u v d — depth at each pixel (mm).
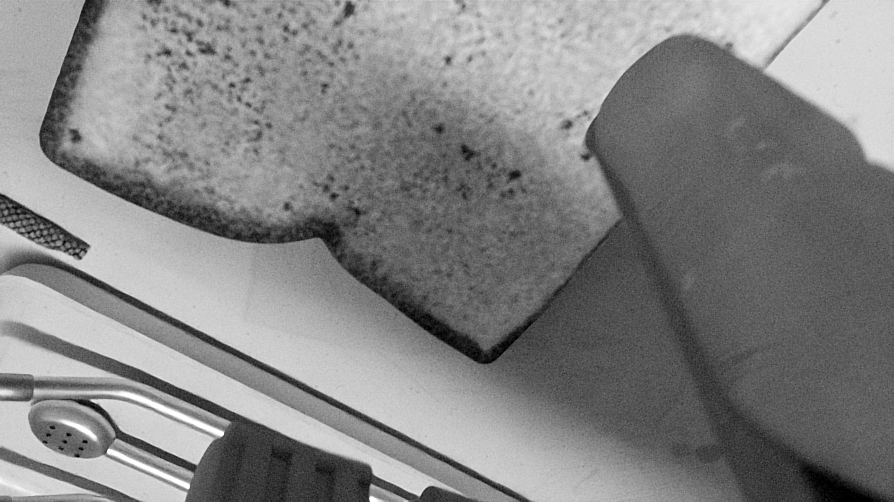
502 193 164
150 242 204
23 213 199
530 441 239
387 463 228
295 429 237
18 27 172
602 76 147
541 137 156
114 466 255
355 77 150
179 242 204
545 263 174
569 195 163
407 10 142
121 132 163
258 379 220
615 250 195
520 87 149
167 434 243
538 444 239
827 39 160
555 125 154
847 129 62
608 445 237
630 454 239
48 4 168
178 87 155
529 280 178
